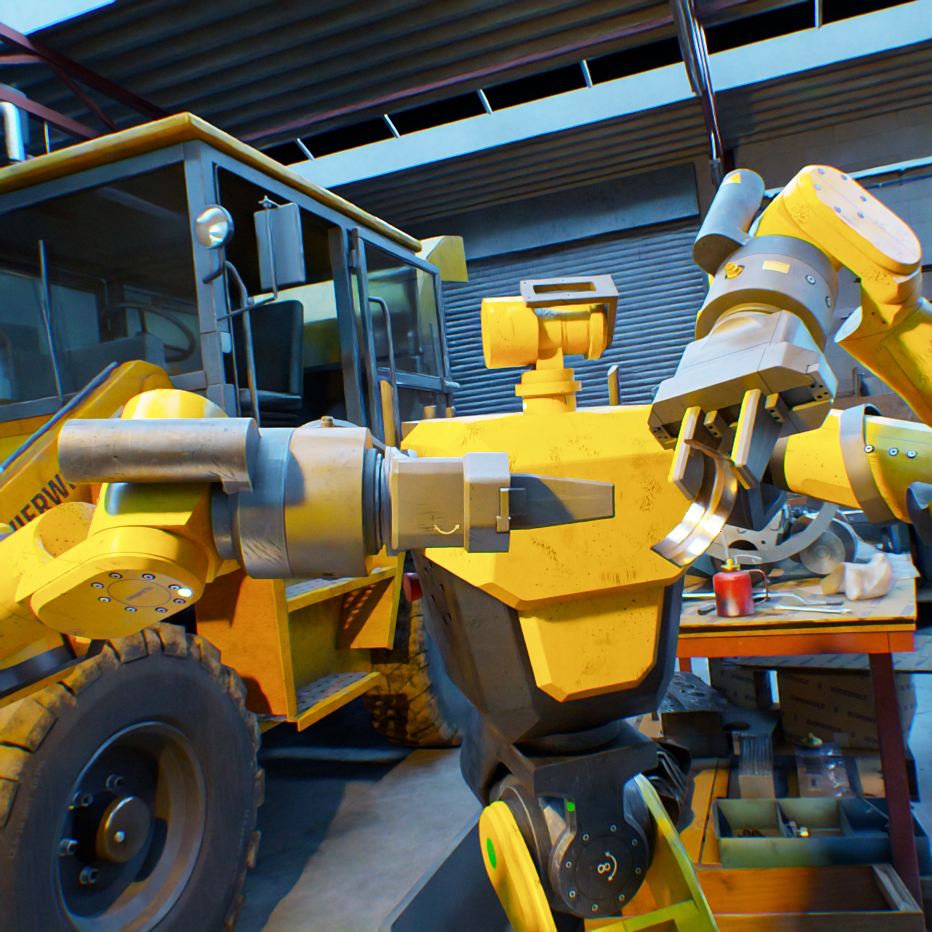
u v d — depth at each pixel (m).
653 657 0.752
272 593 2.505
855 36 7.056
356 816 3.112
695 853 2.241
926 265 8.028
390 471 0.458
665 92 7.592
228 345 2.727
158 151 2.745
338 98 6.985
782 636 1.680
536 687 0.724
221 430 0.424
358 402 3.554
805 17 7.074
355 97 6.942
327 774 3.607
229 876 2.179
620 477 0.721
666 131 8.276
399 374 3.832
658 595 0.750
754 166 8.859
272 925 2.386
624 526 0.724
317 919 2.393
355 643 3.197
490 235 9.649
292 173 3.177
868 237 0.583
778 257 0.563
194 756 2.147
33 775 1.668
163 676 2.035
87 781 1.970
